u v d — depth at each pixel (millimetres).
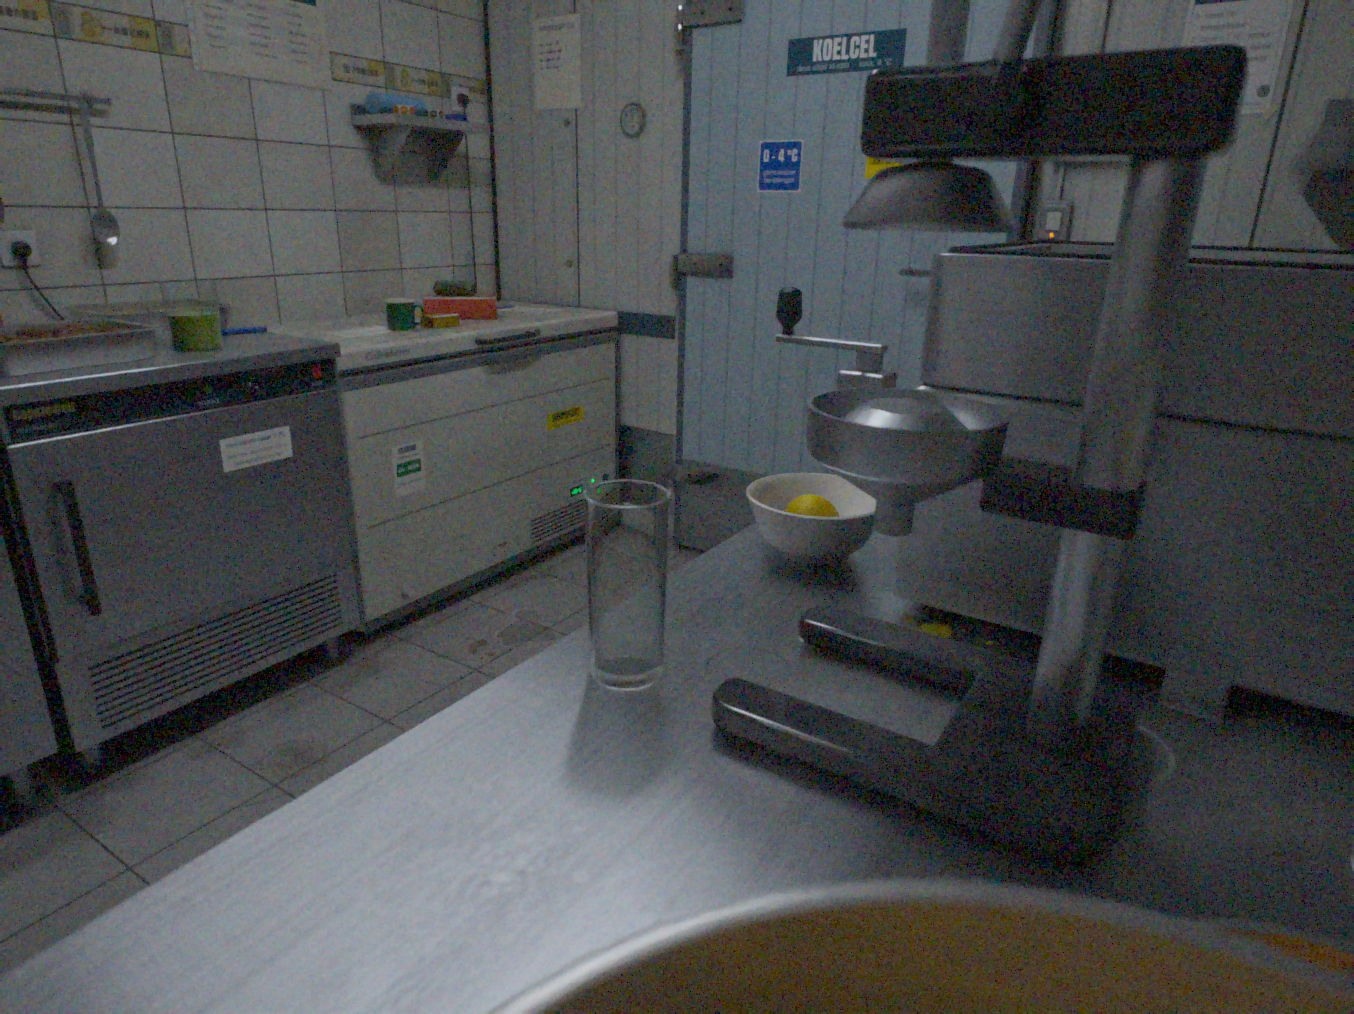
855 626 645
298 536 2093
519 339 2643
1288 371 525
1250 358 534
